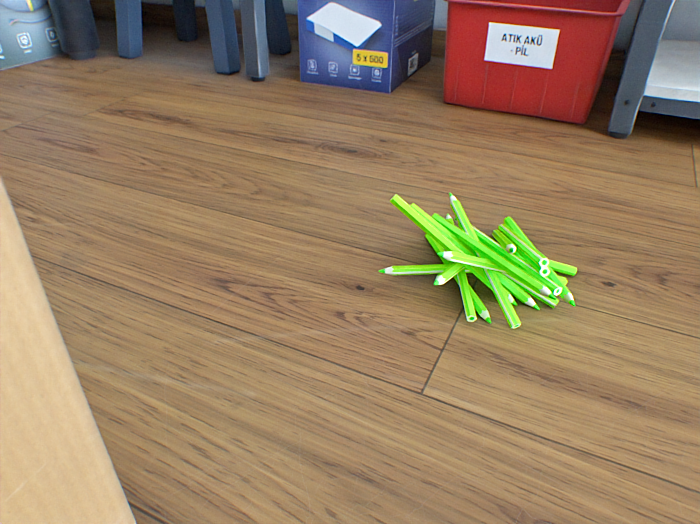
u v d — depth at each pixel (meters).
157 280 0.611
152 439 0.434
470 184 0.814
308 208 0.751
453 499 0.392
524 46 0.989
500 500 0.391
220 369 0.497
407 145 0.940
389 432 0.440
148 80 1.261
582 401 0.468
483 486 0.400
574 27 0.935
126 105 1.112
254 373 0.493
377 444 0.430
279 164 0.872
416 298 0.585
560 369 0.499
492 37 1.006
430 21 1.324
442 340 0.530
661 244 0.678
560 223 0.719
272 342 0.527
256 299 0.583
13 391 0.220
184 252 0.658
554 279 0.562
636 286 0.605
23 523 0.242
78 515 0.274
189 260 0.644
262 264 0.638
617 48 1.251
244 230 0.702
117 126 1.012
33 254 0.654
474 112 1.081
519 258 0.564
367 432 0.440
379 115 1.065
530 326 0.548
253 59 1.215
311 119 1.045
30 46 1.394
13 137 0.969
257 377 0.489
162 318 0.556
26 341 0.221
